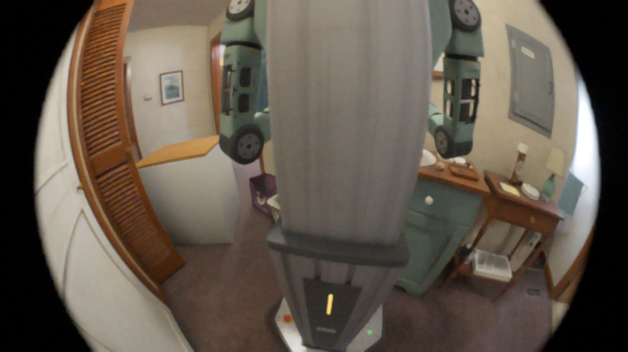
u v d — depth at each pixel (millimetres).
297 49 107
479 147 682
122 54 328
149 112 1443
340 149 135
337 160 140
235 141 351
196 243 1211
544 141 347
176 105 1754
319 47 103
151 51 1112
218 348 525
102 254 250
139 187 666
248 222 1540
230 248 1234
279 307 630
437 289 834
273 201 1458
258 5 164
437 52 150
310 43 103
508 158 571
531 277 485
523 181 522
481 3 274
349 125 125
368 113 118
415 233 704
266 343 617
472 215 520
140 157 1372
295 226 184
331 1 83
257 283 977
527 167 484
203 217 1128
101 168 412
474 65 199
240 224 1508
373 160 133
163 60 1328
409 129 115
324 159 142
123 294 258
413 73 97
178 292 778
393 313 758
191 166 951
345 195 153
